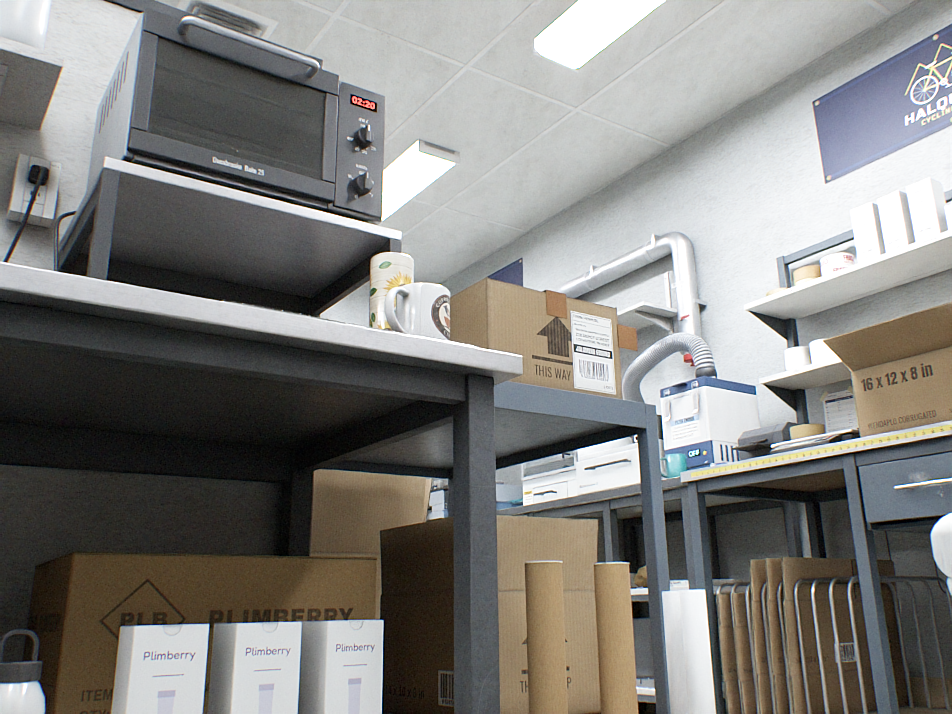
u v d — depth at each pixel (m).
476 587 1.158
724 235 4.040
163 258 1.677
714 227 4.100
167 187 1.403
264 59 1.555
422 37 3.542
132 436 1.580
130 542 1.604
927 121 3.282
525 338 1.566
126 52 1.530
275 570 1.298
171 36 1.461
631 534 4.148
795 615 2.644
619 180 4.733
